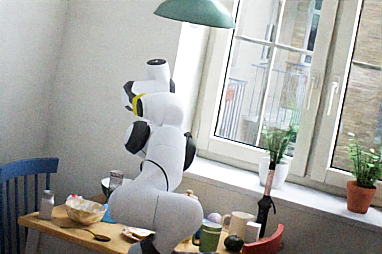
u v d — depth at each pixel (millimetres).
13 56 3968
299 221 3771
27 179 4227
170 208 2627
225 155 4183
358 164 3787
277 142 3964
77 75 4226
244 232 3629
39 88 4181
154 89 3306
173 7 3474
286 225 3793
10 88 3991
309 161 4041
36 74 4141
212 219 3751
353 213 3732
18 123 4088
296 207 3752
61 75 4261
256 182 3967
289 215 3789
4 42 3896
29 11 4010
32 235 3493
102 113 4167
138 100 3153
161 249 2631
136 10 4108
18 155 4132
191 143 2963
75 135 4222
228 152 4176
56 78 4272
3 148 4024
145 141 2910
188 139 2968
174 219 2621
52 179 4268
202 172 3975
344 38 3967
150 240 2648
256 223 3596
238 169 4149
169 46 4036
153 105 3049
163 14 3482
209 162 4185
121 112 4126
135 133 2918
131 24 4117
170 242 2634
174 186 2761
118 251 3305
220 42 4206
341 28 3974
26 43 4033
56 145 4264
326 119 3991
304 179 4048
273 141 3955
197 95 4272
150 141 2853
